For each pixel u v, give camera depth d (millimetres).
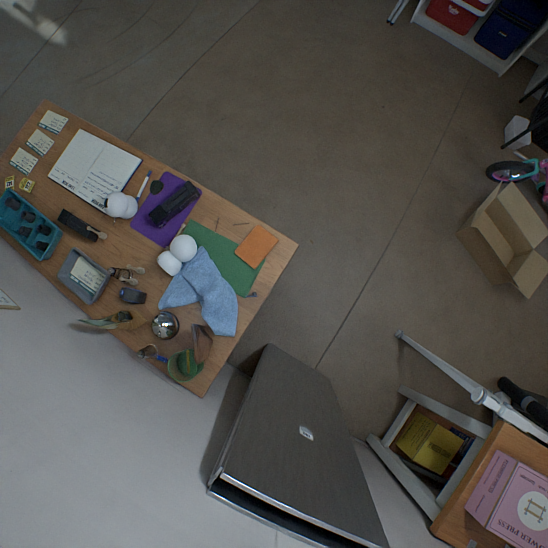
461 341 1702
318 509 507
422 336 1701
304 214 1757
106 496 339
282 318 1699
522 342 1706
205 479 531
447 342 1700
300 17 1915
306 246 1739
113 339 933
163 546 316
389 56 1892
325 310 1707
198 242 978
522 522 668
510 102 1884
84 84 1835
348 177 1784
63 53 1863
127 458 449
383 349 1691
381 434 1643
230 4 1921
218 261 974
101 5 1910
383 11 1942
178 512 395
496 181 1779
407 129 1828
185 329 955
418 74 1881
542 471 767
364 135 1815
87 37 1879
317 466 676
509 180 1647
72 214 944
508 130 1766
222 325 946
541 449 774
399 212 1769
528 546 663
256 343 1684
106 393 605
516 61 1924
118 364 788
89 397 544
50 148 1010
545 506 673
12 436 325
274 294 1711
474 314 1719
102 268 923
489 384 1677
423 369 1683
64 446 373
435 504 858
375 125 1824
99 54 1863
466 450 1304
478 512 704
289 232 1745
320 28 1906
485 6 1640
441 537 744
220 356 949
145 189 996
